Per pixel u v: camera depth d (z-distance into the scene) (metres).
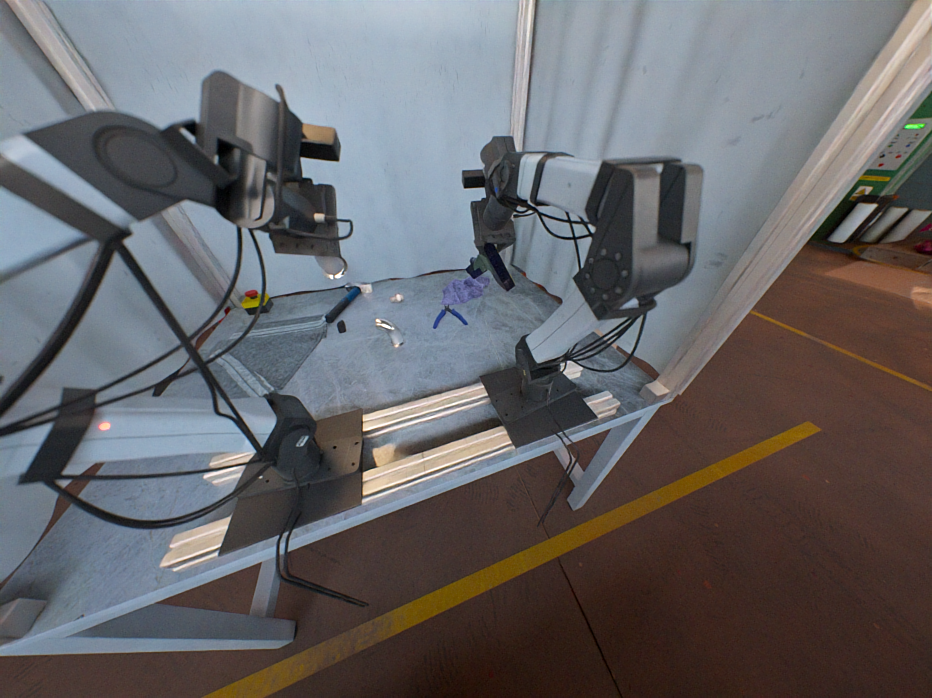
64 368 0.487
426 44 0.773
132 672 0.790
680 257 0.245
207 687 0.766
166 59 0.643
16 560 0.376
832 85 0.339
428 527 1.079
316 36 0.701
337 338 0.815
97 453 0.229
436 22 0.750
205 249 0.853
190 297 0.819
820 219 0.362
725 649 0.808
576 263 0.835
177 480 0.471
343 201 0.936
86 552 0.388
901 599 0.889
